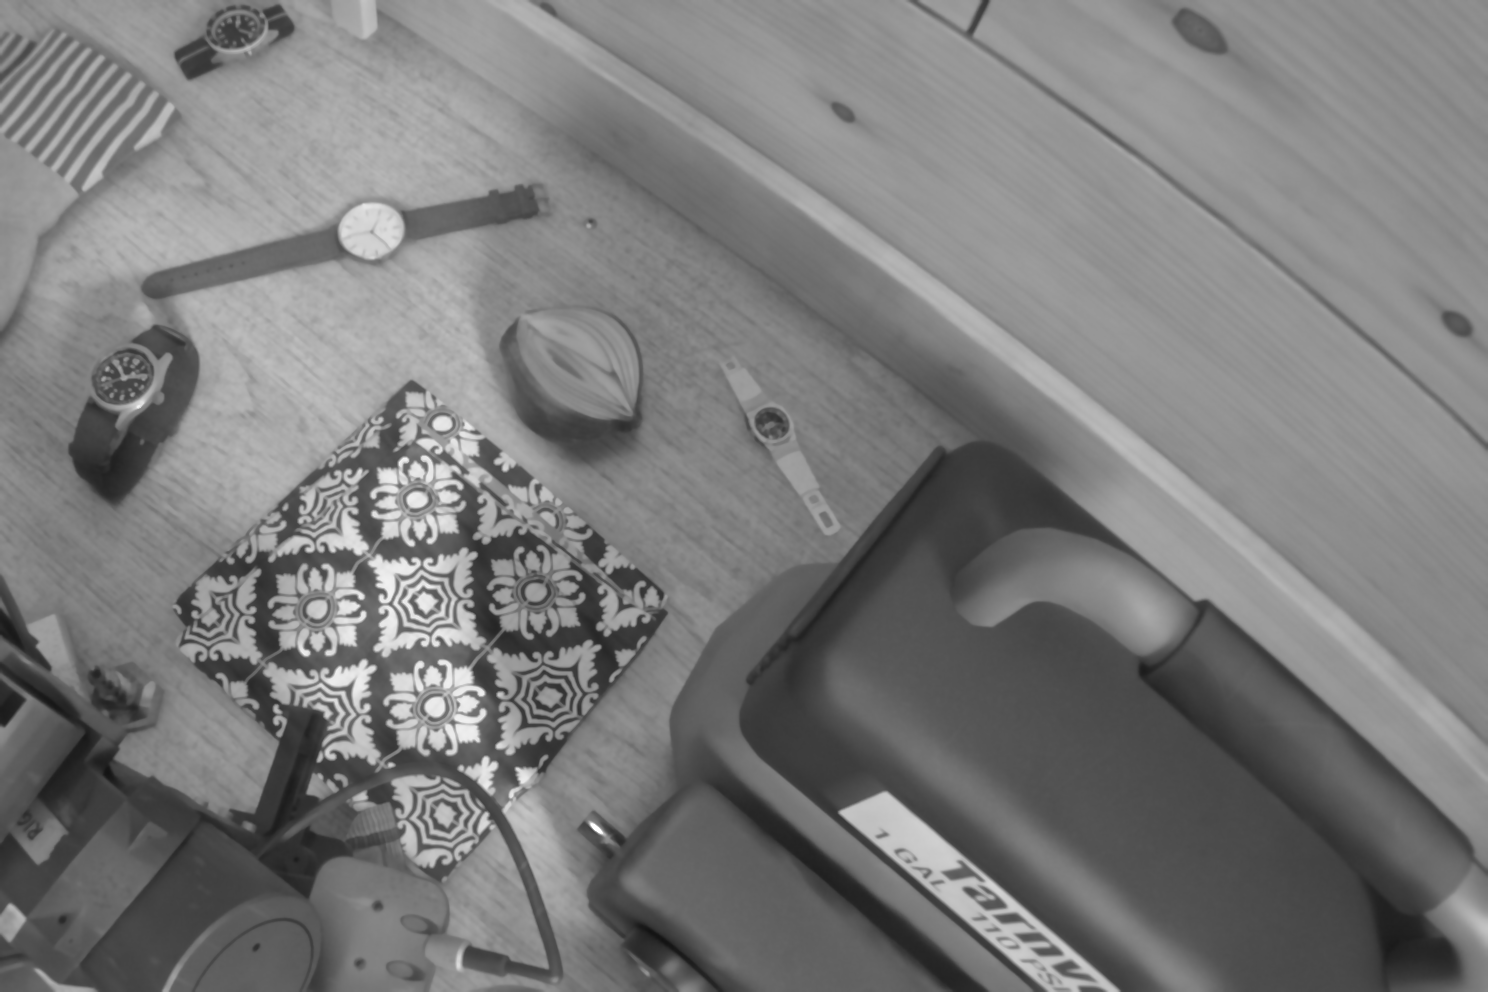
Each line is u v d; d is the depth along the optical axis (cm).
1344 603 53.0
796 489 62.3
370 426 63.8
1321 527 50.8
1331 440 46.6
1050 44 42.9
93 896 32.6
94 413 58.5
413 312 66.1
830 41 51.5
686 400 64.2
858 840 40.3
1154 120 42.0
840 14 49.7
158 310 66.6
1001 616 33.0
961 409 62.4
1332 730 26.6
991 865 33.3
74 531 62.9
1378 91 33.6
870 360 64.7
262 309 66.4
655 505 62.5
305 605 60.4
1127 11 39.1
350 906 39.6
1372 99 34.0
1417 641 50.6
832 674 34.0
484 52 68.3
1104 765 32.7
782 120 58.0
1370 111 34.4
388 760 57.7
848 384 64.3
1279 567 53.4
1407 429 42.9
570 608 60.1
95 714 35.2
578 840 57.7
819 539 61.7
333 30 72.2
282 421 64.4
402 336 65.7
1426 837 25.7
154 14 73.1
